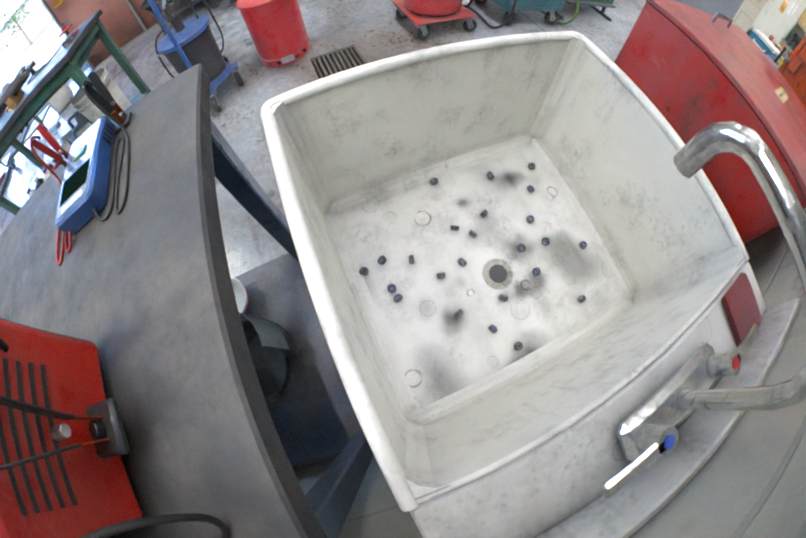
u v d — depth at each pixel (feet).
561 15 5.900
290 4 4.244
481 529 0.681
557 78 1.726
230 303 0.862
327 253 1.434
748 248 1.837
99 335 0.749
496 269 2.012
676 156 0.521
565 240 2.075
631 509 0.528
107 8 5.310
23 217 0.968
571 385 1.082
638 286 1.822
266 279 3.204
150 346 0.742
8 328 0.338
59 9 3.679
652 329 1.081
